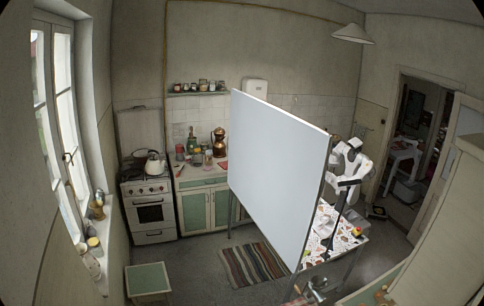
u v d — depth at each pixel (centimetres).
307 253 159.7
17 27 36.6
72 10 88.0
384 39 273.5
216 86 268.3
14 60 39.4
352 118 363.2
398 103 280.4
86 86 141.5
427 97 377.5
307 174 124.3
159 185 225.6
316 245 168.1
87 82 140.7
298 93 309.8
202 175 238.3
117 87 227.8
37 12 62.7
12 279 30.1
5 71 35.6
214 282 216.4
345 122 360.7
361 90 337.8
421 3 162.6
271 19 255.3
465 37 154.9
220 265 237.7
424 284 60.8
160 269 172.4
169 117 262.8
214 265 237.1
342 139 372.8
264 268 236.2
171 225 247.4
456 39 167.9
